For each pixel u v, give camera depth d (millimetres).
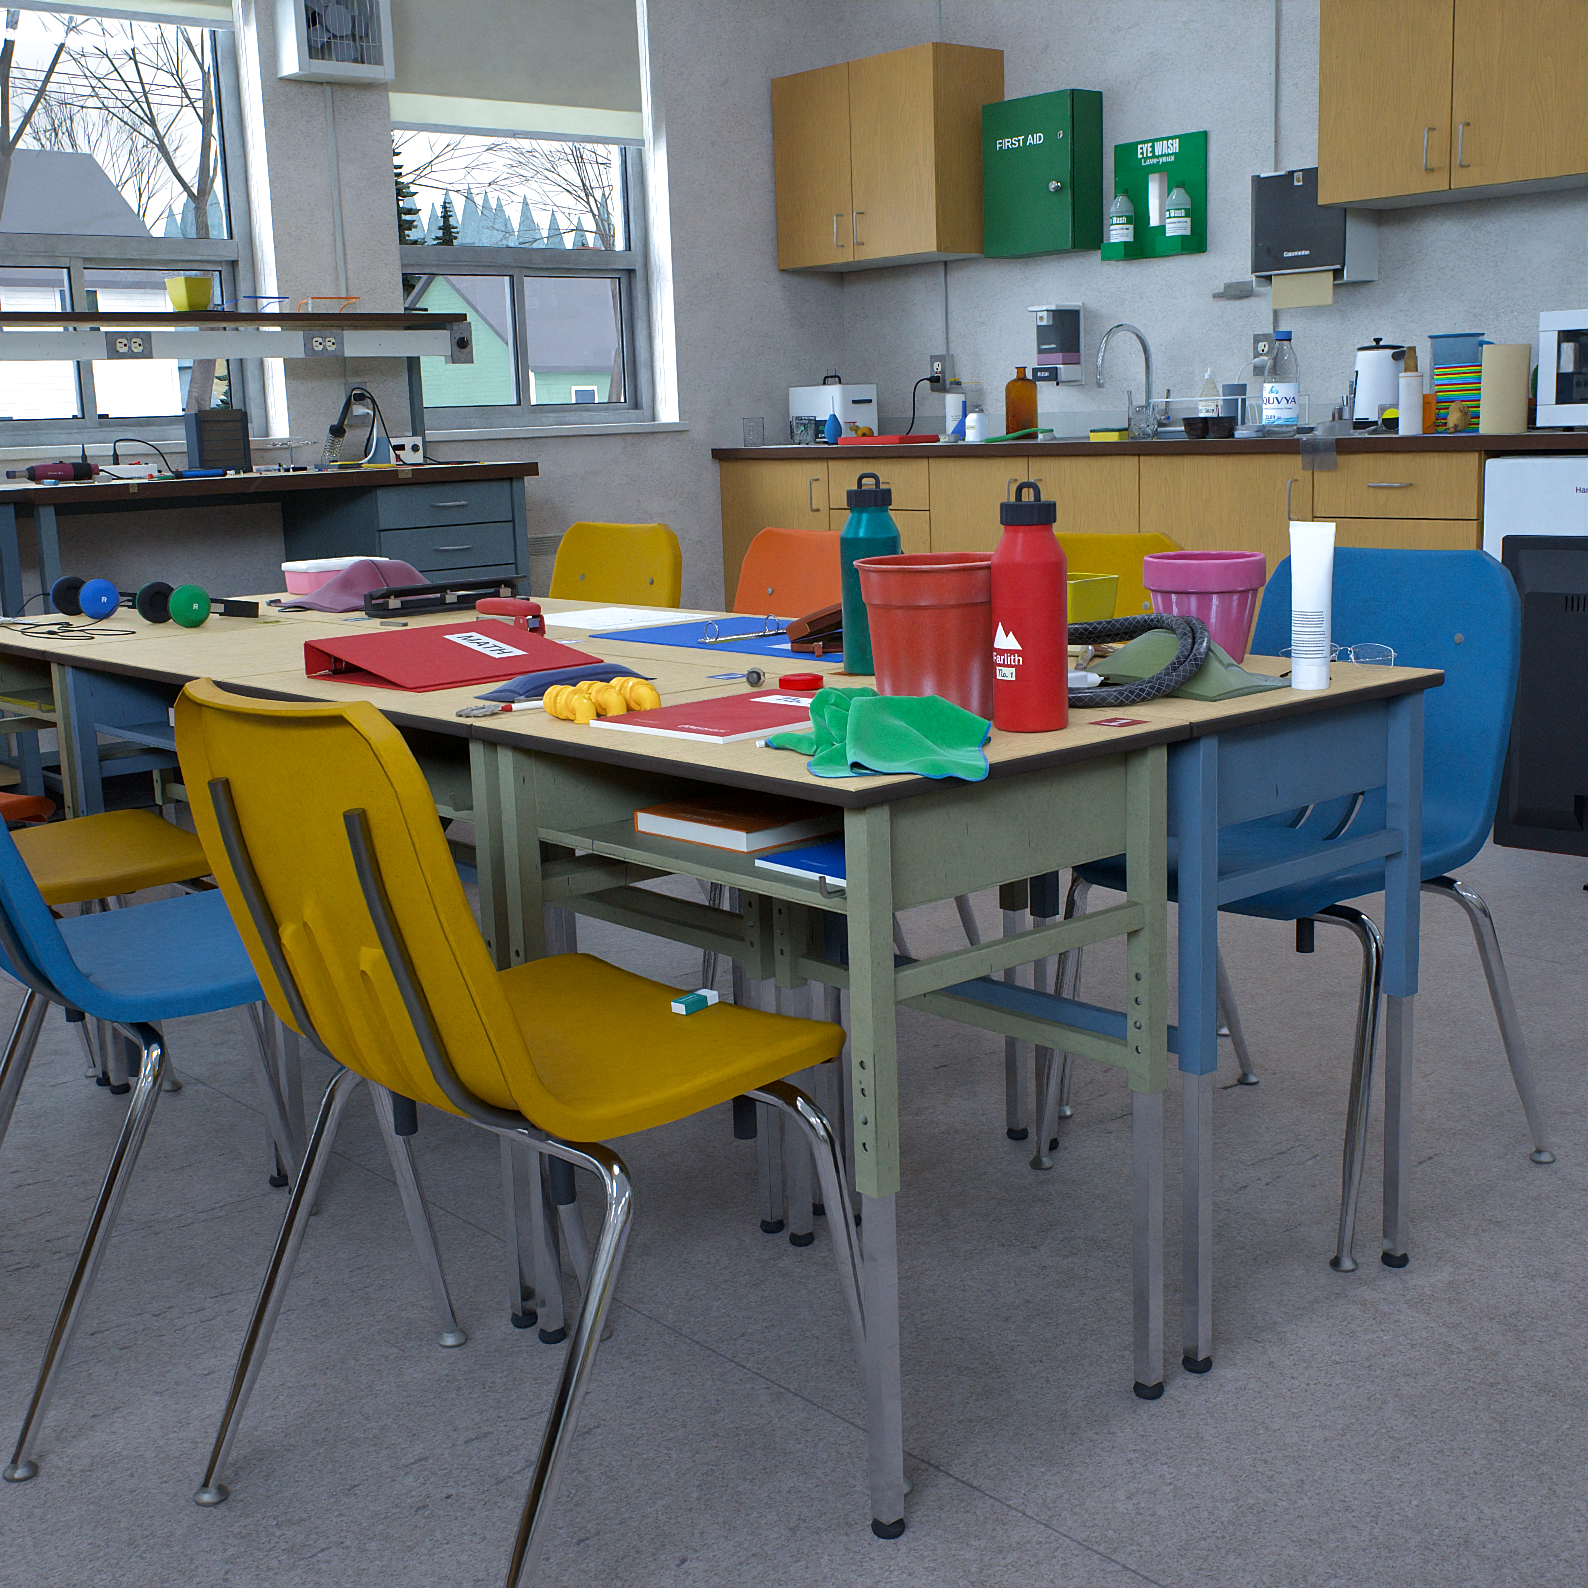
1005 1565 1765
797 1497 1888
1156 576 2301
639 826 2128
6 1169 2817
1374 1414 2002
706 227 6559
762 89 6643
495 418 6272
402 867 1554
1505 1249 2373
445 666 2461
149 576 5468
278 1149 2704
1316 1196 2551
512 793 2102
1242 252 5707
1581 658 3960
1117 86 5954
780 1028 1828
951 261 6567
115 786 5458
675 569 3912
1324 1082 2971
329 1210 2625
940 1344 2186
